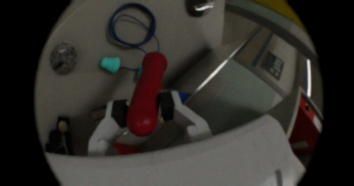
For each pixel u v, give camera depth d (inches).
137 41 7.21
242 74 24.69
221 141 1.99
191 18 9.02
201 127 2.51
